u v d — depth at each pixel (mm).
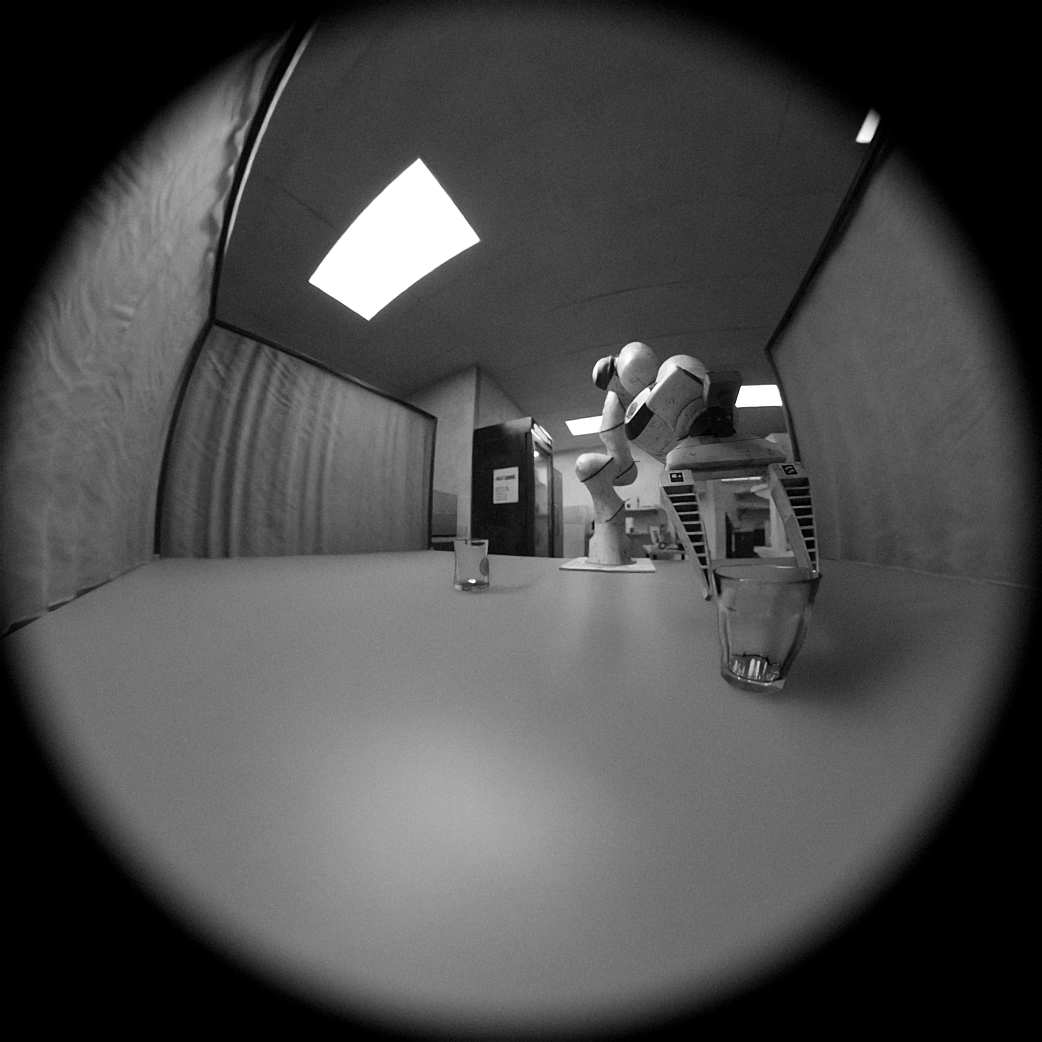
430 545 1450
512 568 777
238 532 588
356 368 2158
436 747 98
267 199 428
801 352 451
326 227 719
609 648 218
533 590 482
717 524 1747
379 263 1045
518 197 750
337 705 115
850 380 295
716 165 379
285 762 61
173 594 185
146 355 158
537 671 185
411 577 583
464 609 355
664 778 69
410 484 1361
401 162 501
